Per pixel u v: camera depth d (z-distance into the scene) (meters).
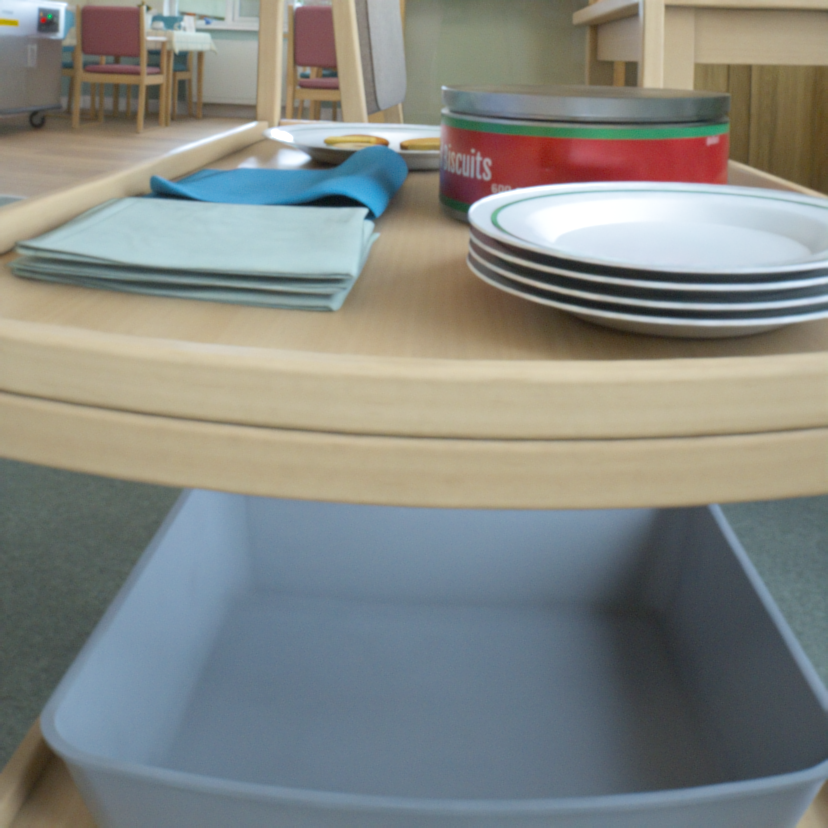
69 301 0.310
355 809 0.242
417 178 0.699
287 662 0.456
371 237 0.449
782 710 0.314
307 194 0.509
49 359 0.215
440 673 0.453
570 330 0.308
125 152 4.855
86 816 0.295
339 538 0.537
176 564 0.448
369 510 0.540
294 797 0.244
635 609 0.519
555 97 0.479
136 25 5.999
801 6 1.087
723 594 0.428
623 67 2.828
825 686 0.654
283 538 0.537
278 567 0.534
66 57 7.543
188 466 0.212
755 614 0.380
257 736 0.381
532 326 0.313
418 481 0.211
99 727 0.304
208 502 0.525
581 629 0.500
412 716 0.409
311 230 0.410
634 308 0.292
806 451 0.208
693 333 0.286
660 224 0.395
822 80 2.618
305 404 0.213
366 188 0.524
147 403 0.214
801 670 0.313
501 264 0.321
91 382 0.215
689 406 0.210
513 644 0.485
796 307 0.279
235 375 0.214
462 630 0.502
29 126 5.909
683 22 1.122
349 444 0.212
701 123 0.491
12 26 5.243
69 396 0.214
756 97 2.629
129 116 7.152
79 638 0.727
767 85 2.629
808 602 0.814
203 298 0.328
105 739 0.305
